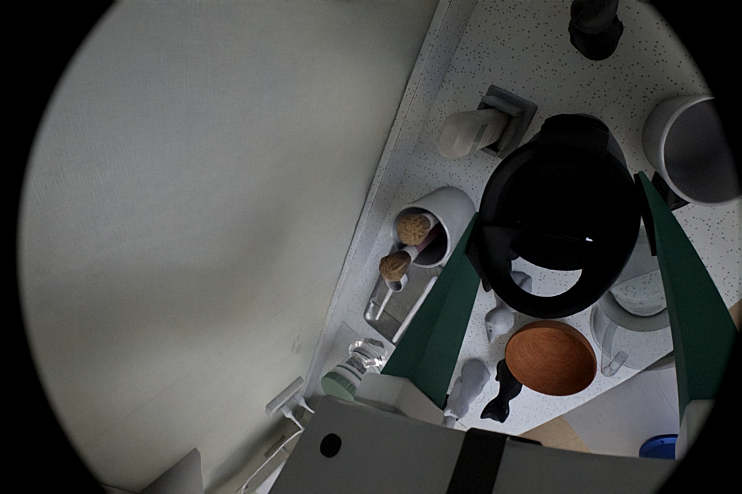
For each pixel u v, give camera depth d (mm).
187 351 297
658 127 186
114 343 204
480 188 377
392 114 337
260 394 601
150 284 206
